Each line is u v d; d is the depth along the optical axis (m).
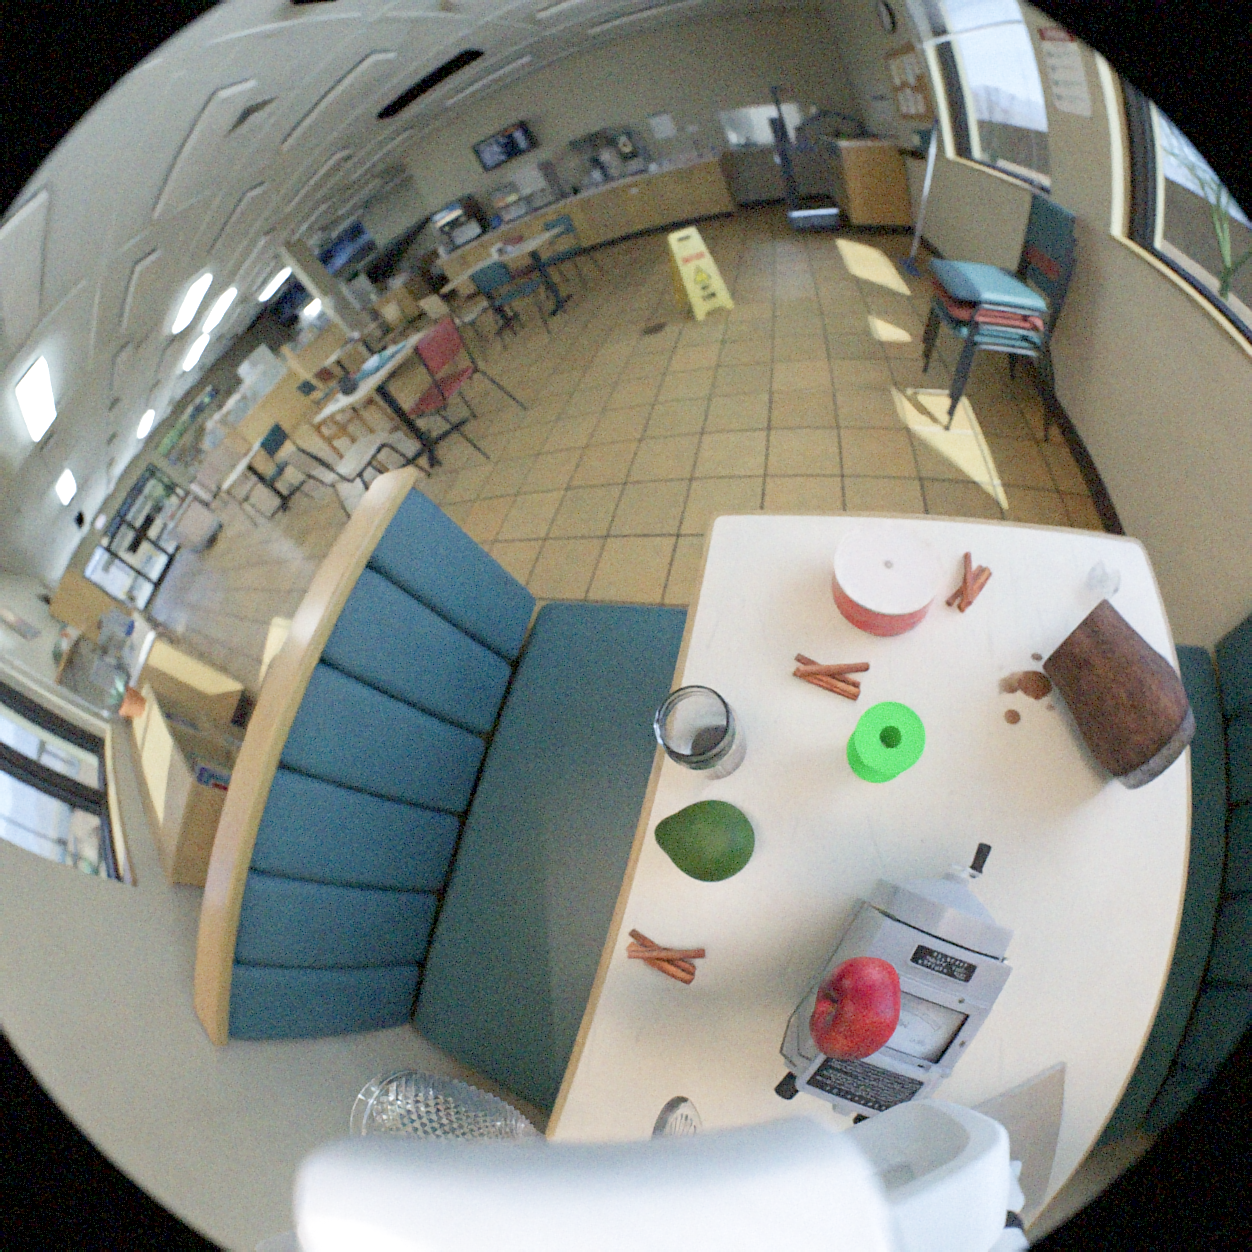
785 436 1.681
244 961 0.393
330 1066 0.407
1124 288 0.459
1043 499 1.107
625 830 0.735
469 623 0.878
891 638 0.450
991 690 0.375
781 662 0.489
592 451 2.089
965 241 1.525
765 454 1.671
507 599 0.972
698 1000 0.339
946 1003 0.173
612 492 1.877
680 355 2.303
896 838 0.352
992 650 0.393
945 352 1.609
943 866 0.318
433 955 0.717
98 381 1.856
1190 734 0.161
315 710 0.581
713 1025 0.320
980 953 0.188
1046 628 0.371
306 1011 0.451
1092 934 0.197
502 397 2.870
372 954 0.608
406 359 5.088
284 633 2.533
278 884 0.486
